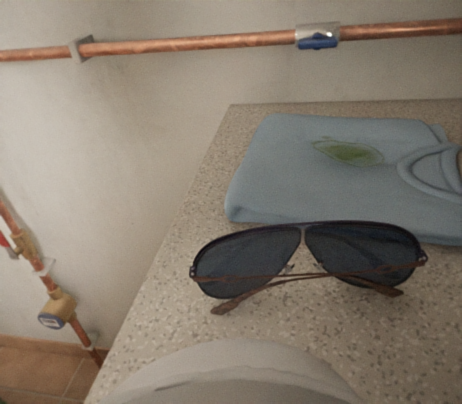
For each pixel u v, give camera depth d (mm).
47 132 643
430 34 396
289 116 420
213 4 462
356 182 317
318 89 503
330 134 389
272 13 455
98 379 206
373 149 360
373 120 399
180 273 266
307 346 209
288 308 231
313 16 448
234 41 438
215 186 358
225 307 222
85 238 810
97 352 1083
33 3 505
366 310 224
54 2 499
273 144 384
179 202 687
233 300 219
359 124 395
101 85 564
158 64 525
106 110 591
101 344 1124
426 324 212
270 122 412
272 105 517
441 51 445
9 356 1228
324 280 247
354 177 325
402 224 259
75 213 764
